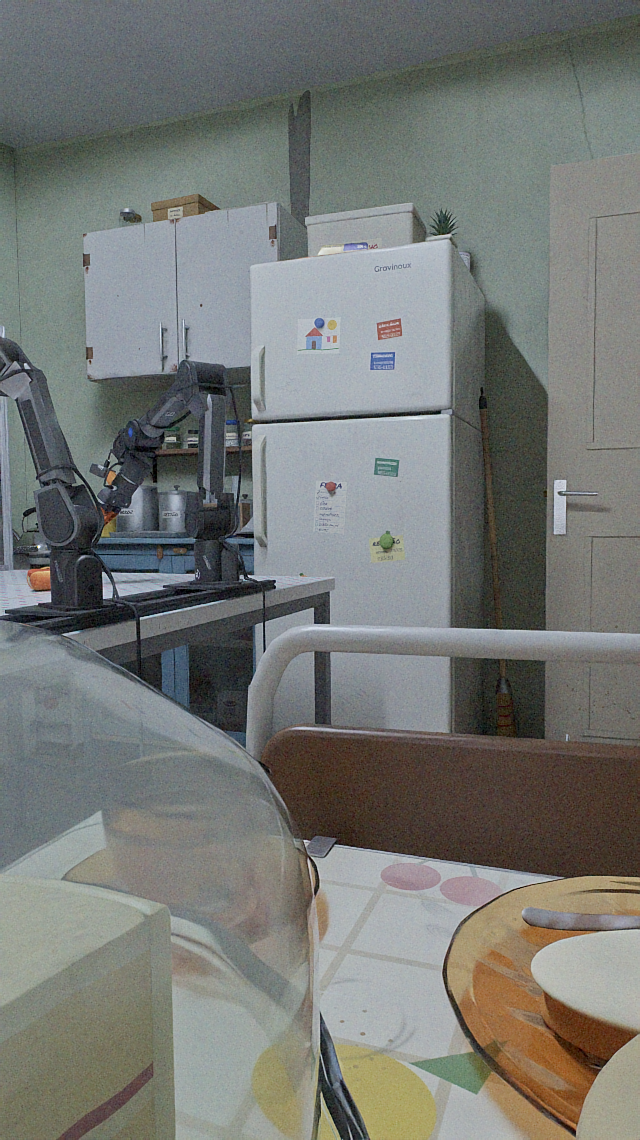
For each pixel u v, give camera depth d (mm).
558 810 466
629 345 2469
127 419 3302
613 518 2519
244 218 2723
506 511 2785
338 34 2600
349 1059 287
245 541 2690
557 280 2526
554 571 2591
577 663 2587
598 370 2504
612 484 2513
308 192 2955
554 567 2590
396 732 500
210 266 2781
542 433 2725
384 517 2215
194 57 2722
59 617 1100
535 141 2668
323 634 530
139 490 3087
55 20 2510
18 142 3328
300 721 2349
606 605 2545
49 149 3344
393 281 2160
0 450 2369
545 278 2686
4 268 3367
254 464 2292
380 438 2203
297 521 2308
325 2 2436
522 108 2675
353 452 2234
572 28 2586
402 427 2179
